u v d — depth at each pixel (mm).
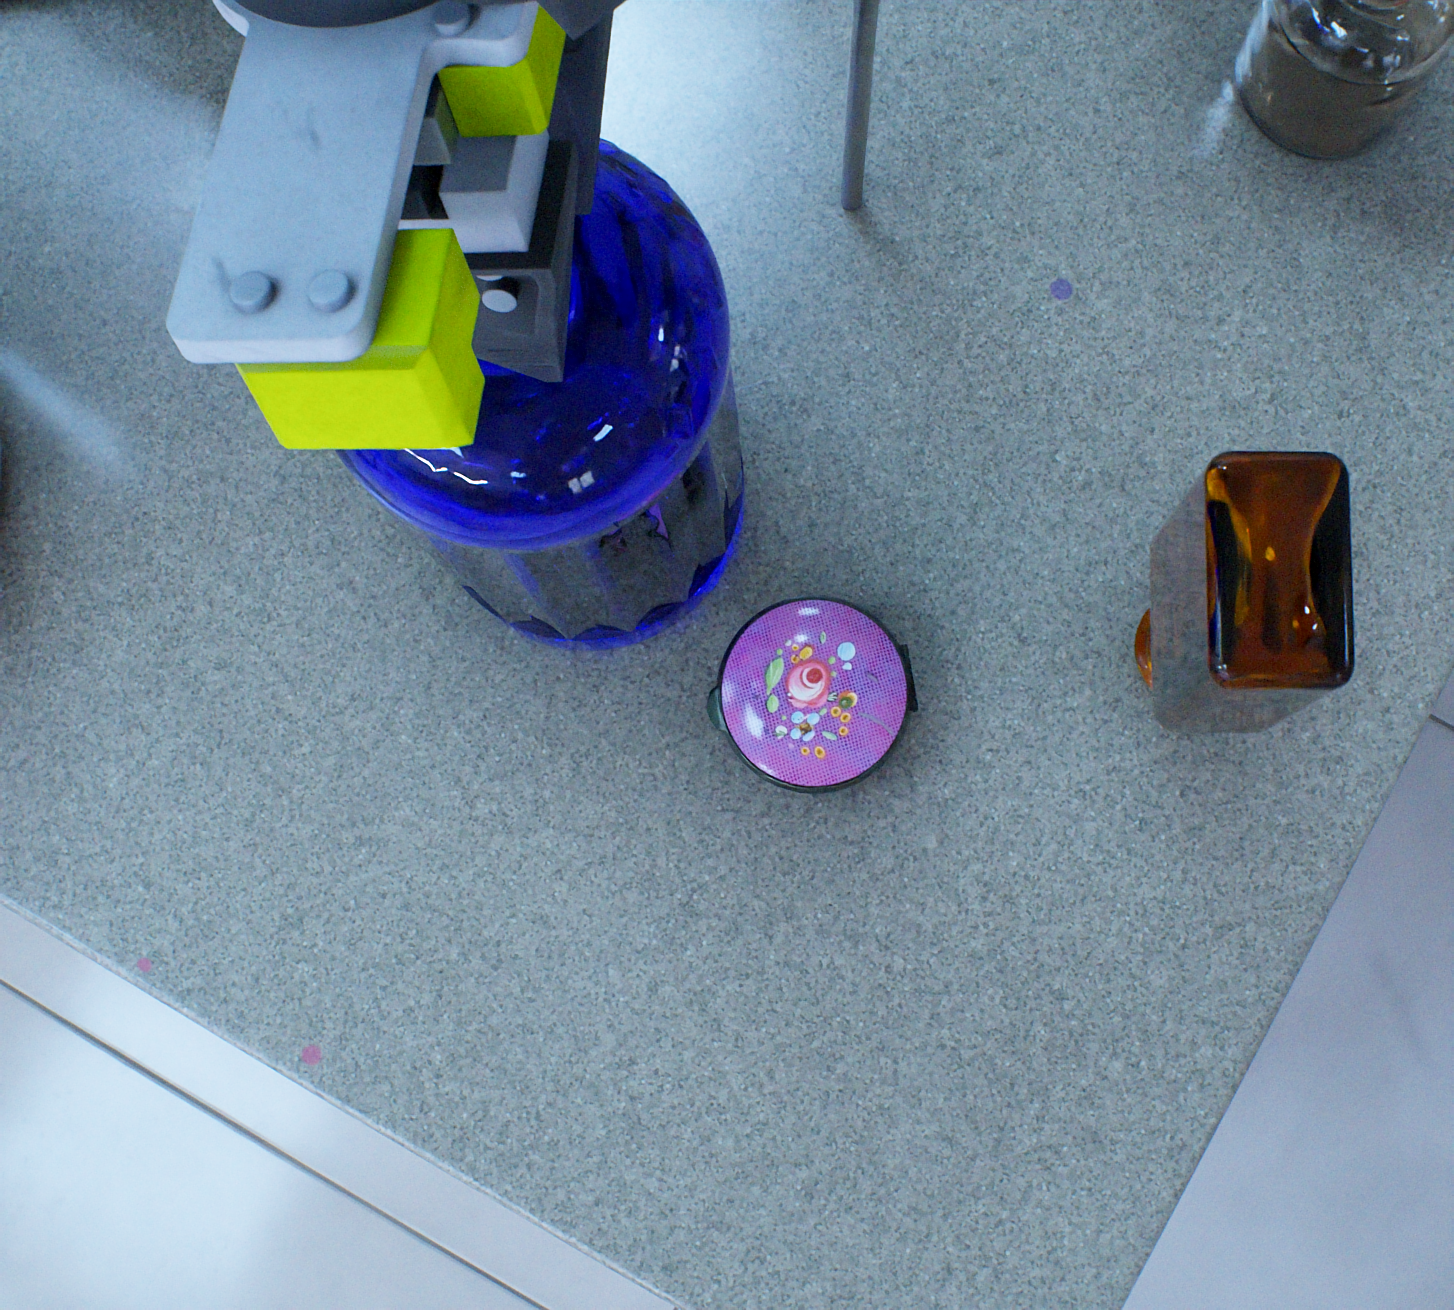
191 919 595
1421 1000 1415
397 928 594
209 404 615
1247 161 616
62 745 603
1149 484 604
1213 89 619
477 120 331
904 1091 583
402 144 310
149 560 610
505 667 602
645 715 599
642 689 600
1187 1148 579
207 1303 1412
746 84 623
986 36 623
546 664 602
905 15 625
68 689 605
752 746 567
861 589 602
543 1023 589
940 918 589
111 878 598
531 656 603
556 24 336
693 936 591
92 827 600
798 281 615
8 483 614
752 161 620
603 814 596
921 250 615
